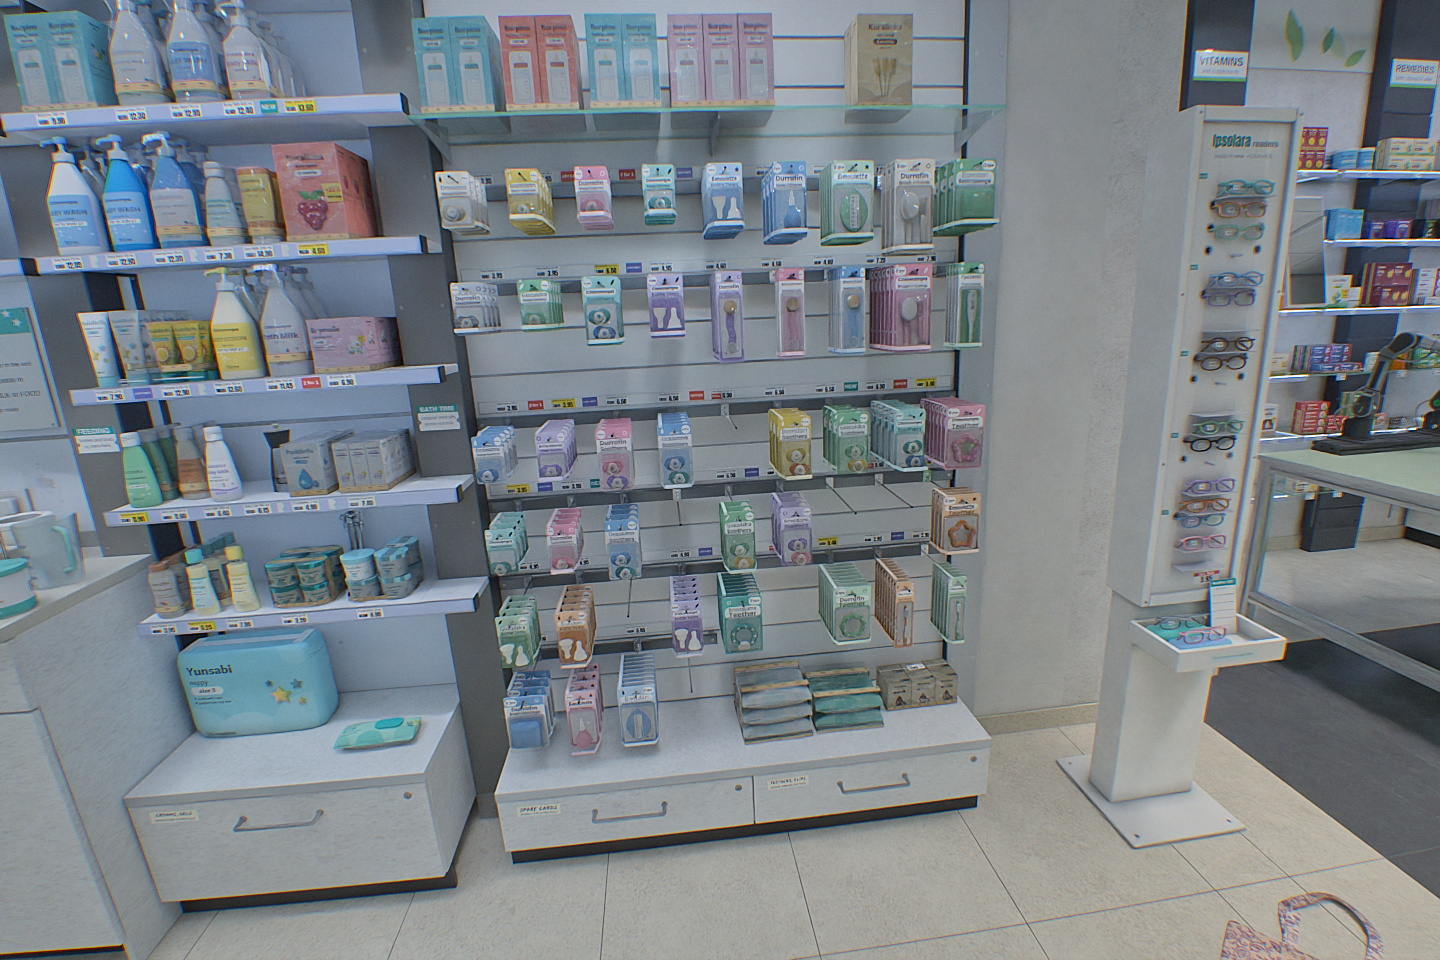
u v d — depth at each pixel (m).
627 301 1.681
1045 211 1.770
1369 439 2.453
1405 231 2.955
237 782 1.494
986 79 1.611
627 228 1.638
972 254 1.714
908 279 1.489
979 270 1.502
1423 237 3.013
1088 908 1.516
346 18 1.467
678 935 1.507
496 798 1.616
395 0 1.383
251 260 1.341
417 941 1.511
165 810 1.466
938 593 1.764
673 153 1.607
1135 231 1.811
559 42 1.338
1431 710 2.131
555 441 1.491
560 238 1.627
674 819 1.690
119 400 1.376
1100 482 1.988
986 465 1.864
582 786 1.634
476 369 1.680
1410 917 1.420
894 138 1.655
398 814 1.533
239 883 1.533
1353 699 2.223
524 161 1.575
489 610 1.743
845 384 1.792
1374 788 1.813
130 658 1.512
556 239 1.626
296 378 1.407
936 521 1.693
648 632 1.906
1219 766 1.951
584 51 1.531
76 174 1.300
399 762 1.550
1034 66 1.676
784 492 1.852
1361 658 2.469
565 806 1.645
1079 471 1.971
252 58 1.277
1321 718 2.136
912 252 1.476
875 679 2.038
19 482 1.628
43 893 1.353
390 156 1.457
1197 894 1.529
